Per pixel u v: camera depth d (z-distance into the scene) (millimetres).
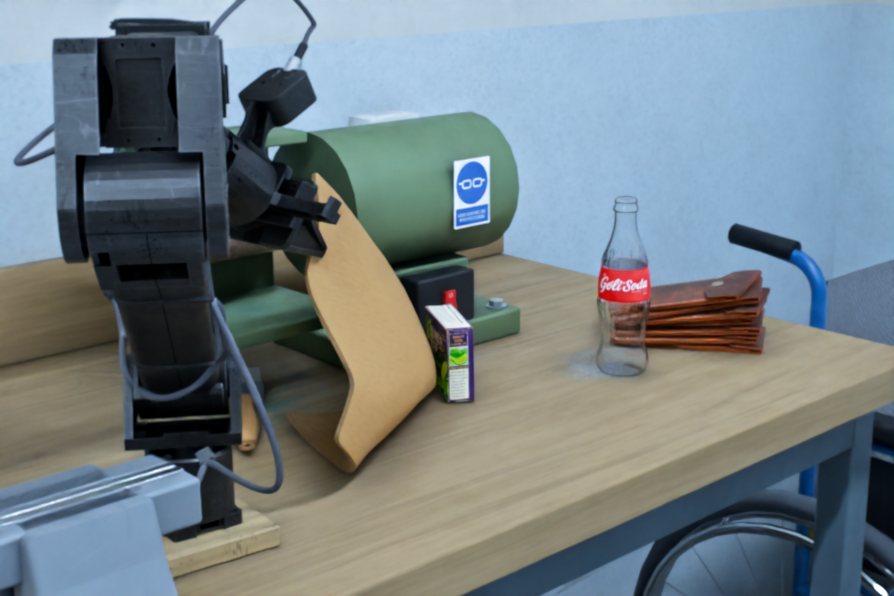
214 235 696
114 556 713
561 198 1911
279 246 1044
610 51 1923
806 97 2287
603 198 1974
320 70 1579
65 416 1217
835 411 1280
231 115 1507
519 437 1160
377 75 1639
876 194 2361
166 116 714
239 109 1513
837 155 2389
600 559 1136
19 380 1316
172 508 750
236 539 933
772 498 1798
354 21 1600
